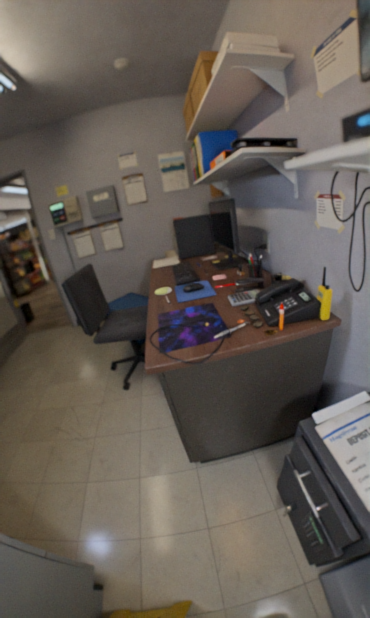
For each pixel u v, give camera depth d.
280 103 0.738
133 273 2.569
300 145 0.736
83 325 1.382
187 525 0.722
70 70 1.049
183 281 1.260
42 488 0.881
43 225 2.144
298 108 0.654
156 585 0.512
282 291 0.856
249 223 1.511
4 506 0.761
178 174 2.156
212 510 0.771
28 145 1.741
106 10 0.653
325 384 0.957
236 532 0.669
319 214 0.772
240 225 1.699
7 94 1.035
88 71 1.121
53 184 1.983
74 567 0.439
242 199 1.514
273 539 0.615
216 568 0.553
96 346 2.201
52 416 1.374
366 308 0.641
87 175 2.019
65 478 0.946
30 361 2.088
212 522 0.722
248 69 0.626
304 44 0.473
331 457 0.464
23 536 0.643
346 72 0.400
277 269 1.266
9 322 2.362
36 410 1.433
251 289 1.039
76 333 2.538
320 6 0.347
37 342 2.473
